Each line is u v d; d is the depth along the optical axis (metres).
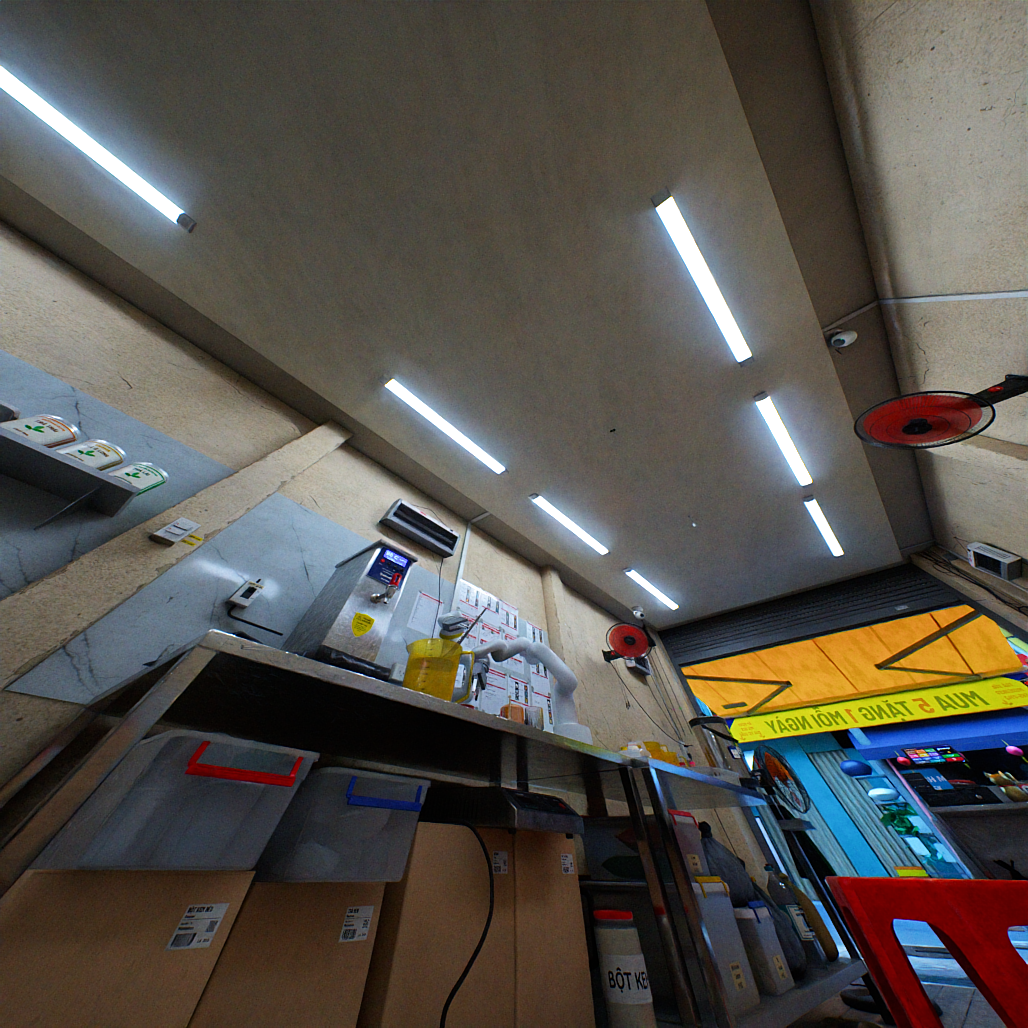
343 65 1.301
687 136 1.421
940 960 2.378
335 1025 0.546
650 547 3.228
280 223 1.621
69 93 1.352
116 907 0.458
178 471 1.483
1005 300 1.424
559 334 1.950
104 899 0.456
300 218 1.608
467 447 2.448
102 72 1.316
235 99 1.360
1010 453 1.835
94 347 1.587
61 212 1.599
